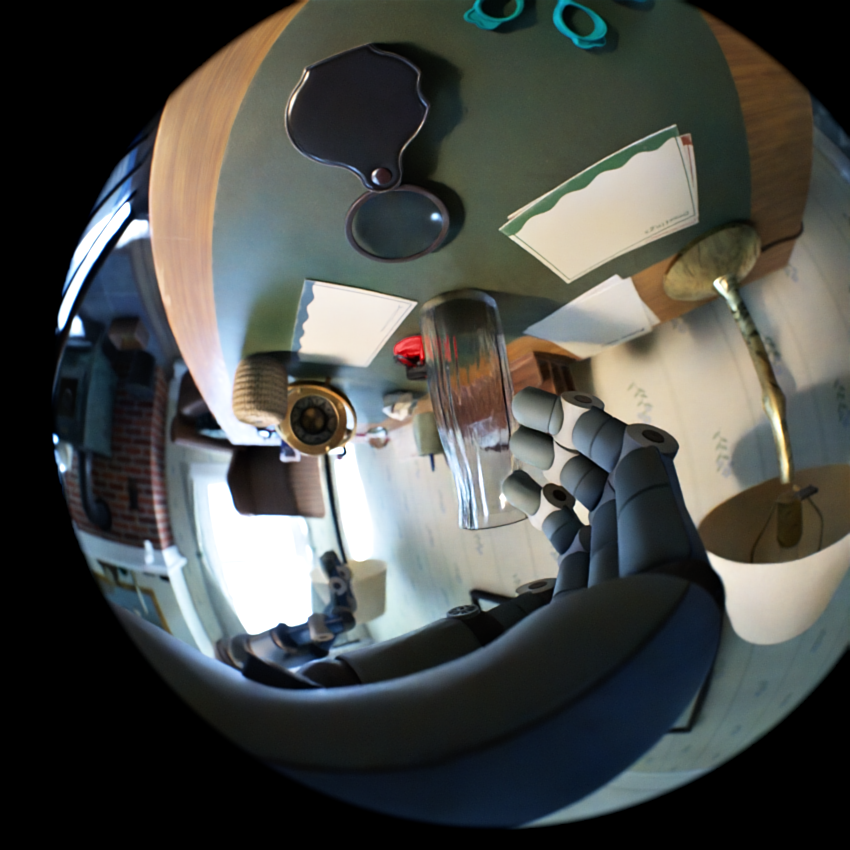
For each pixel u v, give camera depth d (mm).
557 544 142
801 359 236
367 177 99
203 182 52
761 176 94
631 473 87
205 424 865
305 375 316
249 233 105
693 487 367
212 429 890
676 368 407
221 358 211
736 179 109
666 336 421
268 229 111
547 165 124
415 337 290
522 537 613
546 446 159
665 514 60
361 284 195
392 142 84
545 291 263
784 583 83
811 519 151
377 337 277
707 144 87
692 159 103
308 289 176
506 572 637
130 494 453
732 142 76
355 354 299
